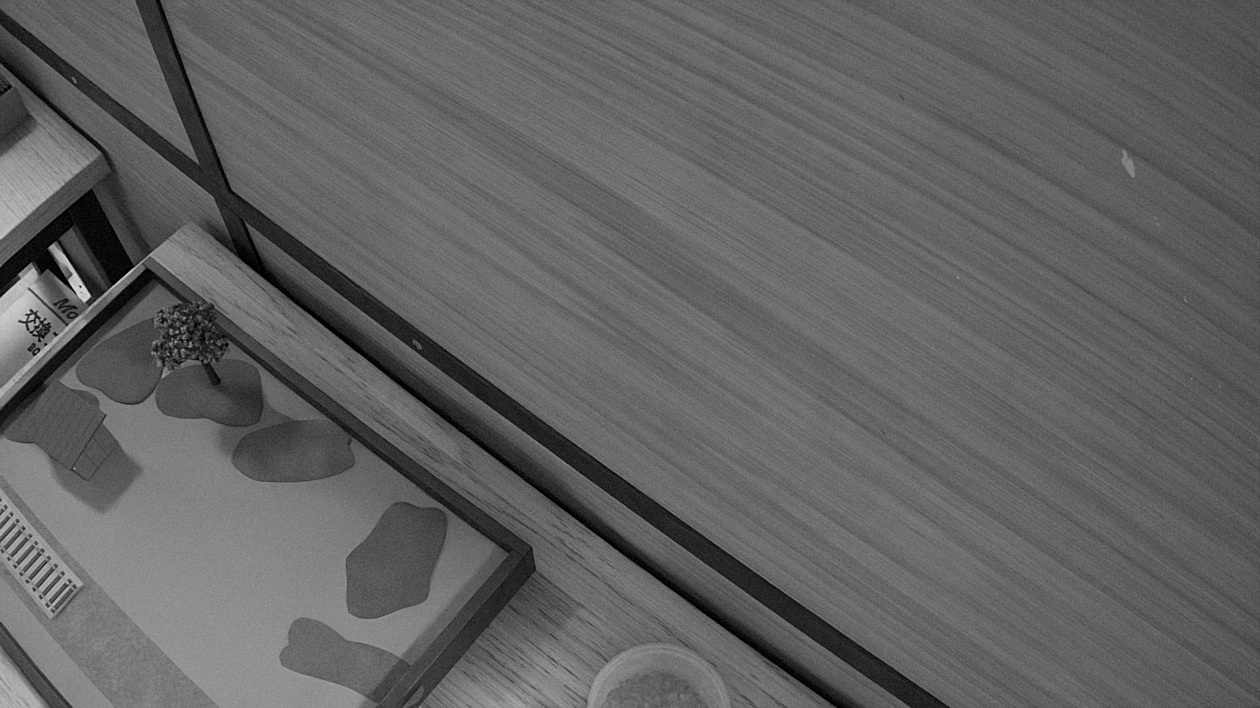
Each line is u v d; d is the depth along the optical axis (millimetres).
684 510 512
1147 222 215
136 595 545
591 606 575
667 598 578
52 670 517
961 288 274
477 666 555
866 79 245
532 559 568
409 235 499
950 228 261
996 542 347
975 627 399
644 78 301
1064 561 327
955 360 297
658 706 539
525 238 422
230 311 680
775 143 284
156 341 570
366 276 581
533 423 557
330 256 599
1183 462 257
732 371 387
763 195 304
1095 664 356
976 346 286
